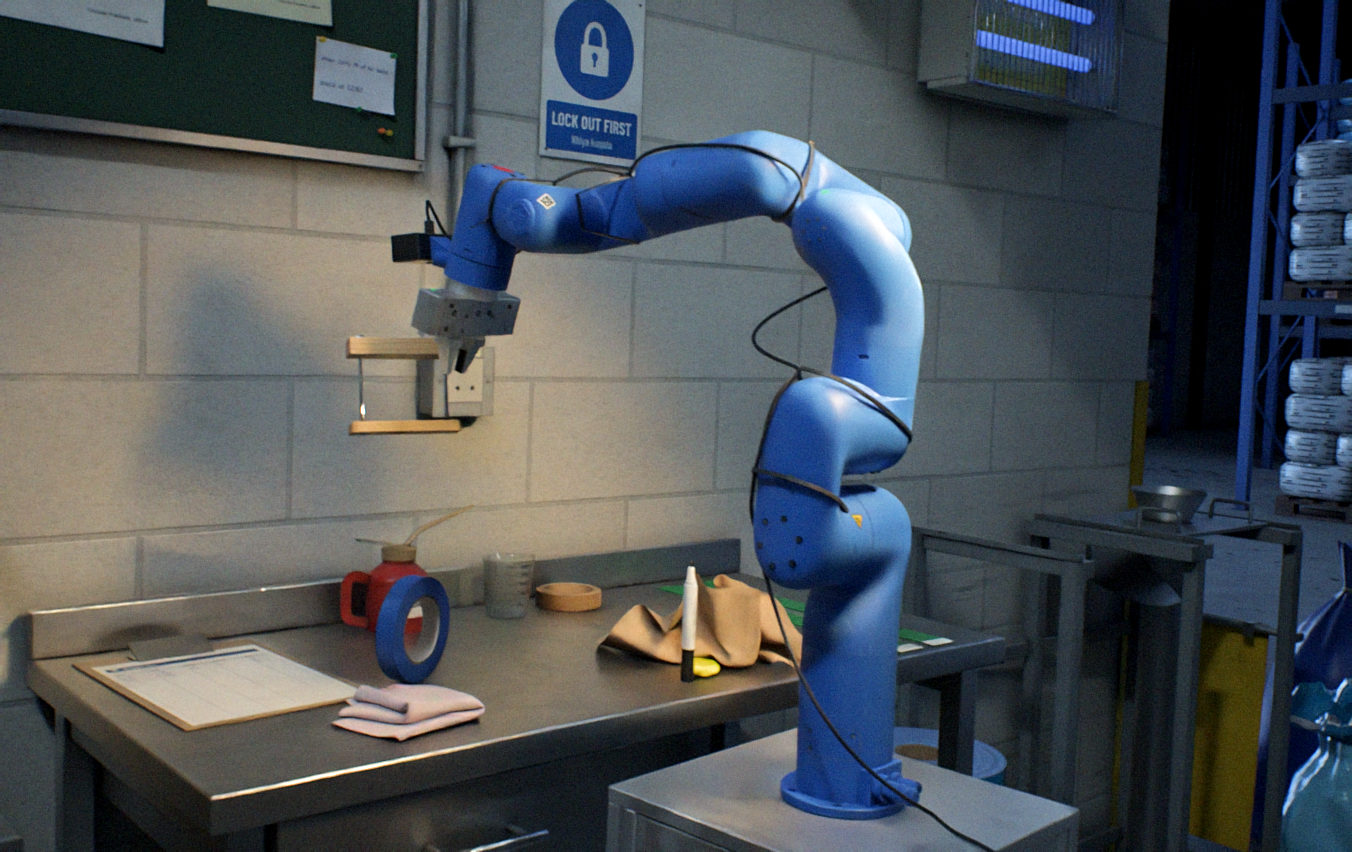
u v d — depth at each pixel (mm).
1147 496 2914
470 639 1827
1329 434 10170
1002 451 2928
